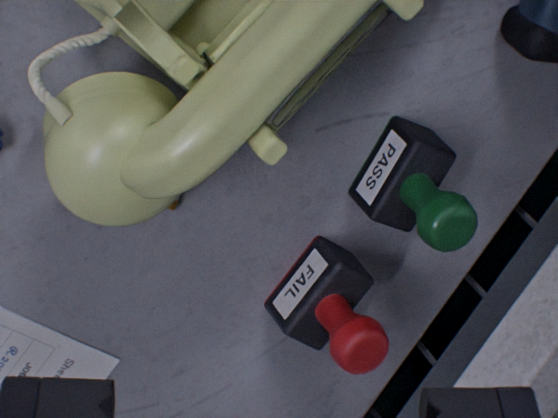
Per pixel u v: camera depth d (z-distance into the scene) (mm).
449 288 909
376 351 809
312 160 827
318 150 826
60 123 679
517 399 218
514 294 876
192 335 853
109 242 803
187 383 868
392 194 819
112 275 814
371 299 890
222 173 809
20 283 794
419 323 914
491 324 882
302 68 656
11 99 743
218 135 656
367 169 835
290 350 885
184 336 851
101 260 807
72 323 819
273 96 657
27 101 747
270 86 654
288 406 905
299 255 855
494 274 1202
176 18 672
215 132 655
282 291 851
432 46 822
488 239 903
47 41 735
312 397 909
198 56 690
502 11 828
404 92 829
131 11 681
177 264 826
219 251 833
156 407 868
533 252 876
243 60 653
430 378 902
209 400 880
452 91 841
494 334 834
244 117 657
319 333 846
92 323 824
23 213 775
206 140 655
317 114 815
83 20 737
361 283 841
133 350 843
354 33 698
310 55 654
